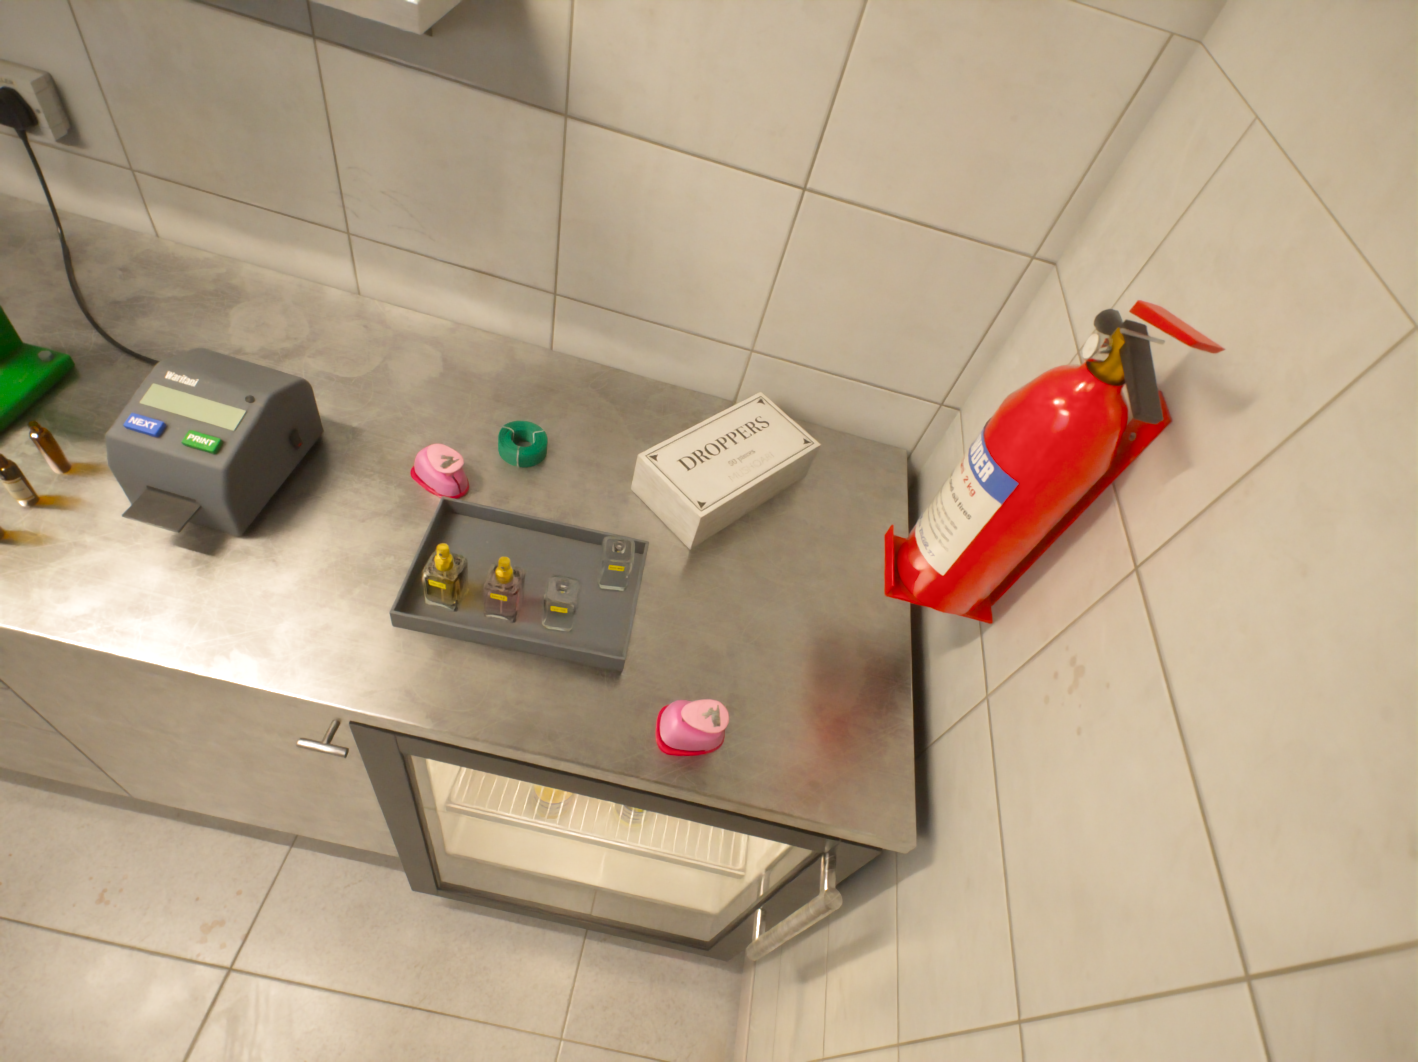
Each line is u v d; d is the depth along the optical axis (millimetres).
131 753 1121
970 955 725
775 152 888
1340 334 491
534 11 817
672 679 860
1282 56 621
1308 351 514
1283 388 526
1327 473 473
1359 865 392
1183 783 521
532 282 1075
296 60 895
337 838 1316
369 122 938
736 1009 1457
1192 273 662
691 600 932
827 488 1107
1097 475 657
